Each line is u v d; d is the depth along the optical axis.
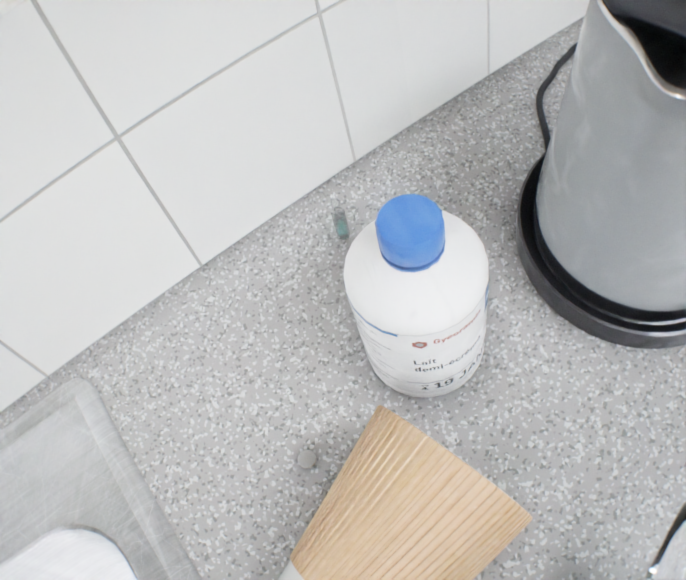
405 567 0.285
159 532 0.393
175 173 0.414
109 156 0.372
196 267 0.492
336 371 0.433
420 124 0.529
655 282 0.354
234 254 0.496
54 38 0.298
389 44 0.448
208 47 0.361
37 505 0.417
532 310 0.429
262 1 0.360
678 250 0.327
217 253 0.496
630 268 0.353
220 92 0.390
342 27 0.411
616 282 0.369
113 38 0.319
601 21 0.274
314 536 0.312
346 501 0.308
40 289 0.408
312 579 0.298
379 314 0.328
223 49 0.369
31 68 0.301
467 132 0.516
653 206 0.308
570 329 0.417
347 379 0.429
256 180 0.466
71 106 0.332
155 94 0.362
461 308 0.323
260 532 0.387
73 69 0.317
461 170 0.498
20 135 0.324
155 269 0.465
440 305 0.321
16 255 0.377
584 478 0.367
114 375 0.461
